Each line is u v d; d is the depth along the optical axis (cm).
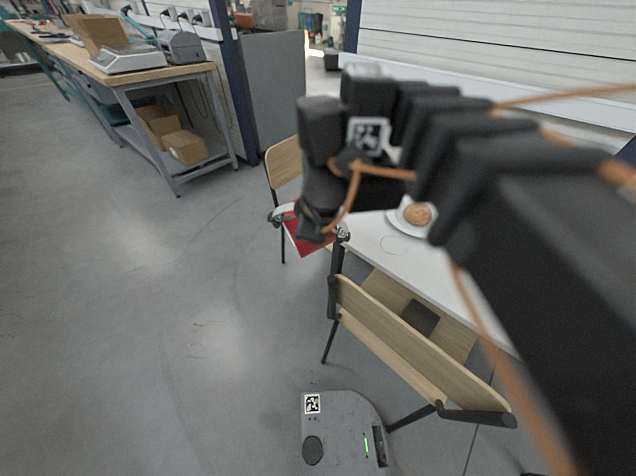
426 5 79.8
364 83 15.5
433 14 79.9
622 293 5.4
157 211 181.0
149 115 211.7
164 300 129.9
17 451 86.5
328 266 149.5
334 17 708.2
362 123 17.6
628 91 10.4
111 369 105.9
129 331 117.7
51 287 133.3
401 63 92.0
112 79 127.2
